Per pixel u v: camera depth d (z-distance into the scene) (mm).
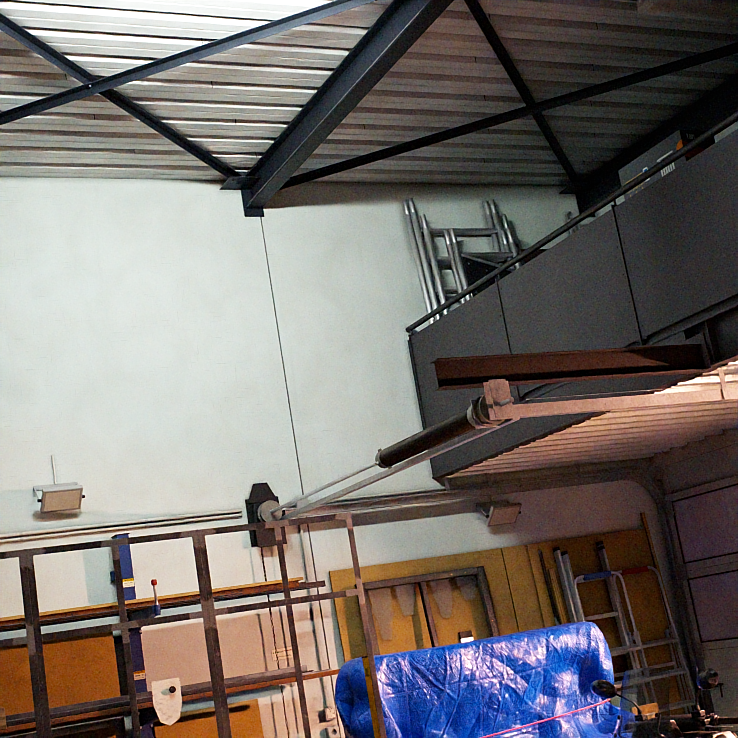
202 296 8858
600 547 9543
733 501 9234
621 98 8900
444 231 9642
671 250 6751
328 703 8437
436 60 7838
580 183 10287
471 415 5993
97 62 7153
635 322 7052
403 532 9030
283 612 8496
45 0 6432
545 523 9550
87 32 6863
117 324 8540
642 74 8353
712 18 7272
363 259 9491
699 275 6566
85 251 8582
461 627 8972
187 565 8304
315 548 8714
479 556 9213
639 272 6999
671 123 9494
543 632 7151
